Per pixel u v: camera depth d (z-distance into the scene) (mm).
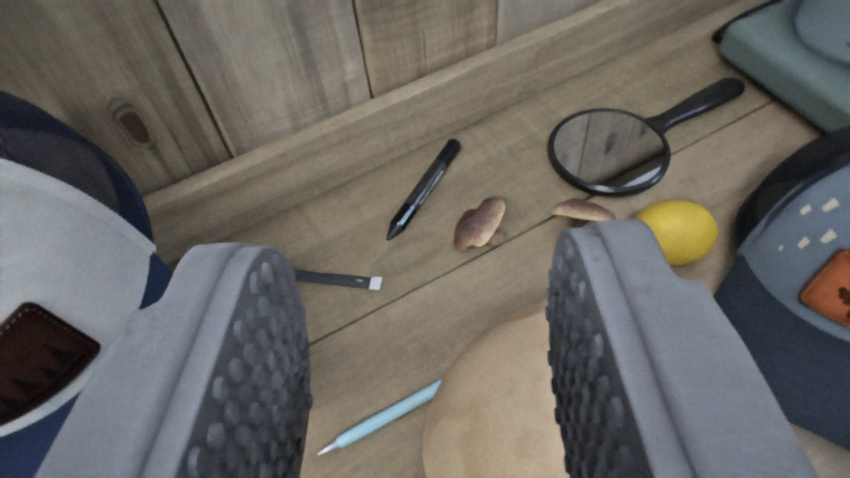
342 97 533
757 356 409
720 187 537
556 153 565
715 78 626
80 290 261
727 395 53
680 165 557
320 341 476
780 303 424
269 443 77
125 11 393
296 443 91
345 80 522
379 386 449
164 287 316
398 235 534
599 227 75
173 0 403
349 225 546
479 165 578
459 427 281
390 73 542
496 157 583
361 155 564
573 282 75
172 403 58
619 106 612
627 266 68
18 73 386
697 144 572
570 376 81
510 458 258
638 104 612
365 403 442
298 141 518
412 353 463
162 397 58
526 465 254
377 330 478
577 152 563
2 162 242
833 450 394
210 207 515
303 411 94
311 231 546
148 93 440
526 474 254
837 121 534
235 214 535
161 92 445
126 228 296
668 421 53
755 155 557
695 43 664
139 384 59
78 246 260
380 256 522
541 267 501
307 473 414
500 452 261
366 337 475
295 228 549
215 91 466
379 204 559
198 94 462
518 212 539
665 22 660
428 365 456
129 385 59
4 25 364
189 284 71
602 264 70
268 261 82
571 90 634
